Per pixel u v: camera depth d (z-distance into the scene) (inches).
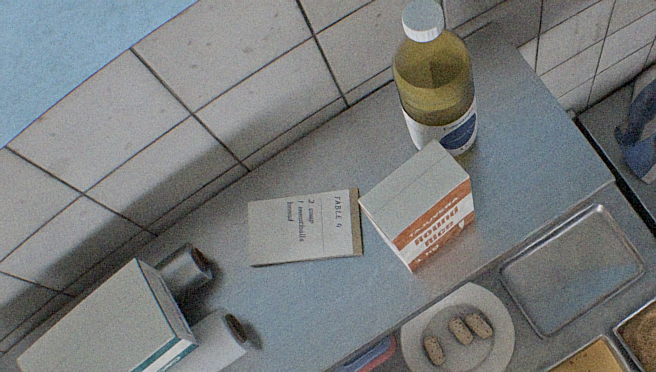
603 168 33.56
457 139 30.83
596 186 33.34
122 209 28.74
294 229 32.41
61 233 26.78
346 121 34.09
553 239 55.63
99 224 28.39
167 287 29.72
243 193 33.16
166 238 32.57
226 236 32.62
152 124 25.30
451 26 33.66
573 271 55.02
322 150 33.71
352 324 31.66
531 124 34.09
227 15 22.95
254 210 32.63
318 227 32.44
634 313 52.60
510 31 37.96
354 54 30.60
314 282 32.12
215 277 32.12
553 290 54.64
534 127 34.05
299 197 32.79
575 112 58.01
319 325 31.63
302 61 28.51
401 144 33.80
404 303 31.92
